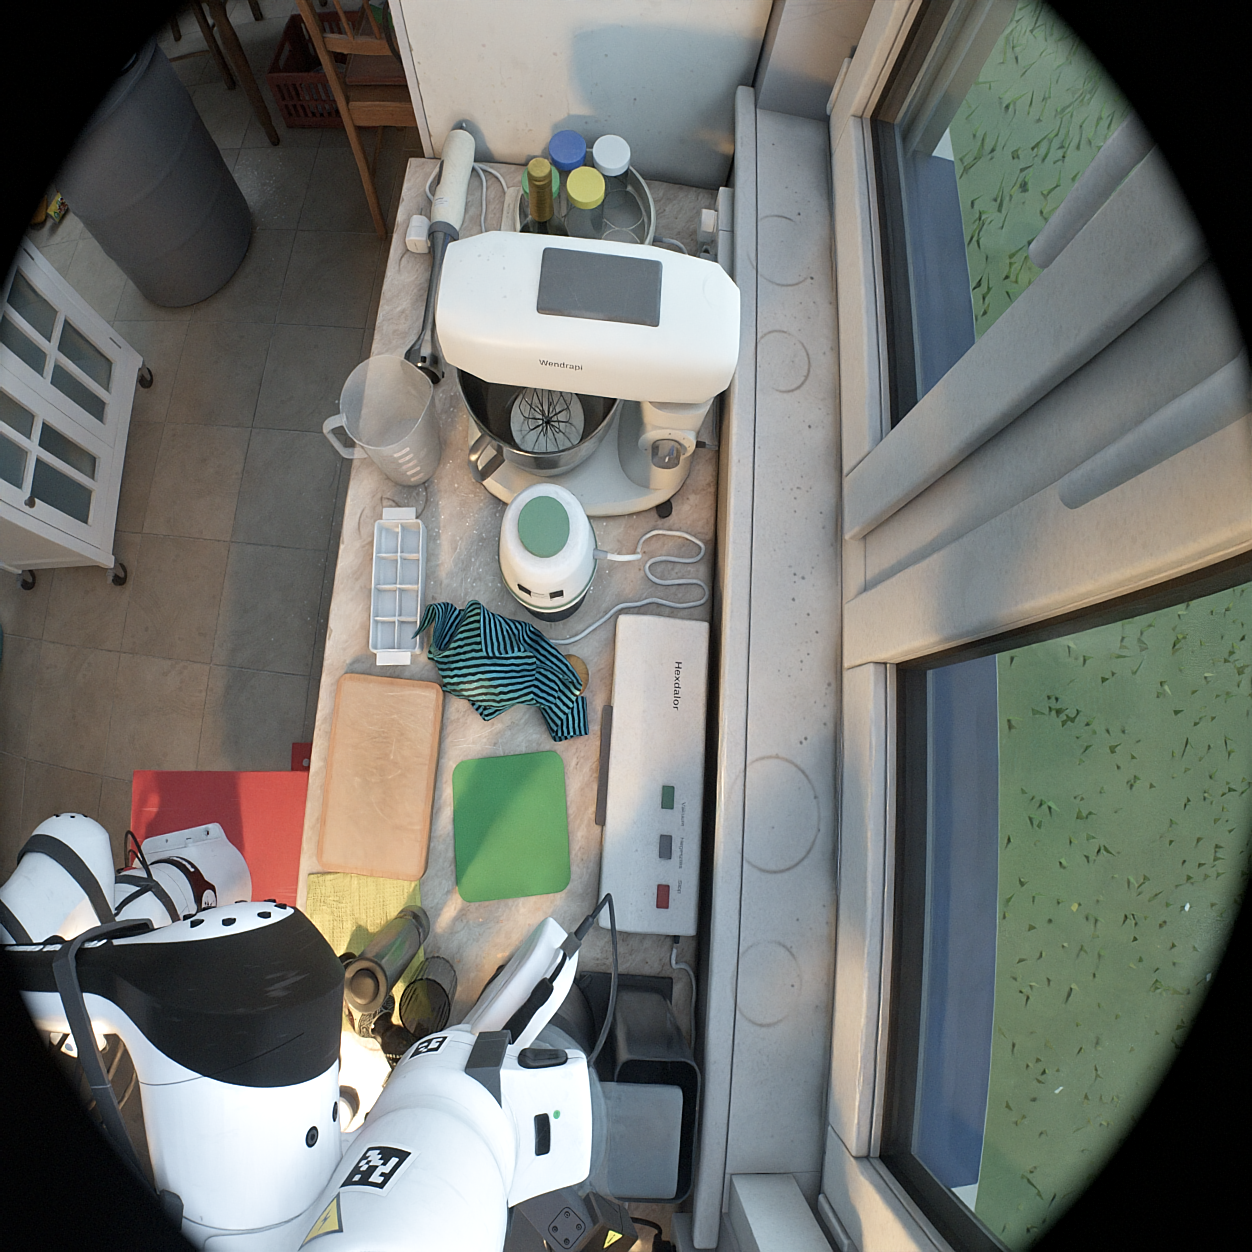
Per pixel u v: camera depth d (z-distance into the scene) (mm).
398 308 965
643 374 643
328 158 2030
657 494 901
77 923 573
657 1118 794
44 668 1679
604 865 793
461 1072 309
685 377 648
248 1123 219
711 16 765
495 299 615
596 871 845
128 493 1787
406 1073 307
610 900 408
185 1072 213
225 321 1903
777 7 729
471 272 622
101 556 1618
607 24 790
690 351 628
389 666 872
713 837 814
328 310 1929
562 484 891
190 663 1718
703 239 919
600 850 849
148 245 1600
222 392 1861
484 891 827
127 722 1676
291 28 1900
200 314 1902
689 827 797
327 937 804
